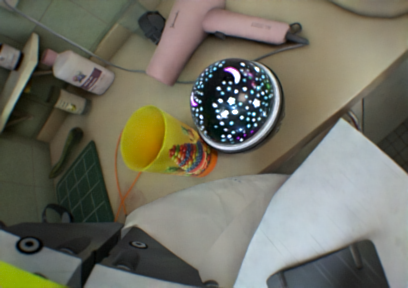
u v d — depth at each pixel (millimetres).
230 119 277
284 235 278
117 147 525
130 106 533
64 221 568
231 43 415
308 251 258
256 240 296
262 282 278
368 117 522
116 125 548
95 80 567
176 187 414
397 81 435
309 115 315
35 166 670
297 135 319
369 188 236
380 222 221
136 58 564
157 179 442
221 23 379
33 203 594
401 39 257
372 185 235
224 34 394
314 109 312
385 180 228
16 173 602
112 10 545
